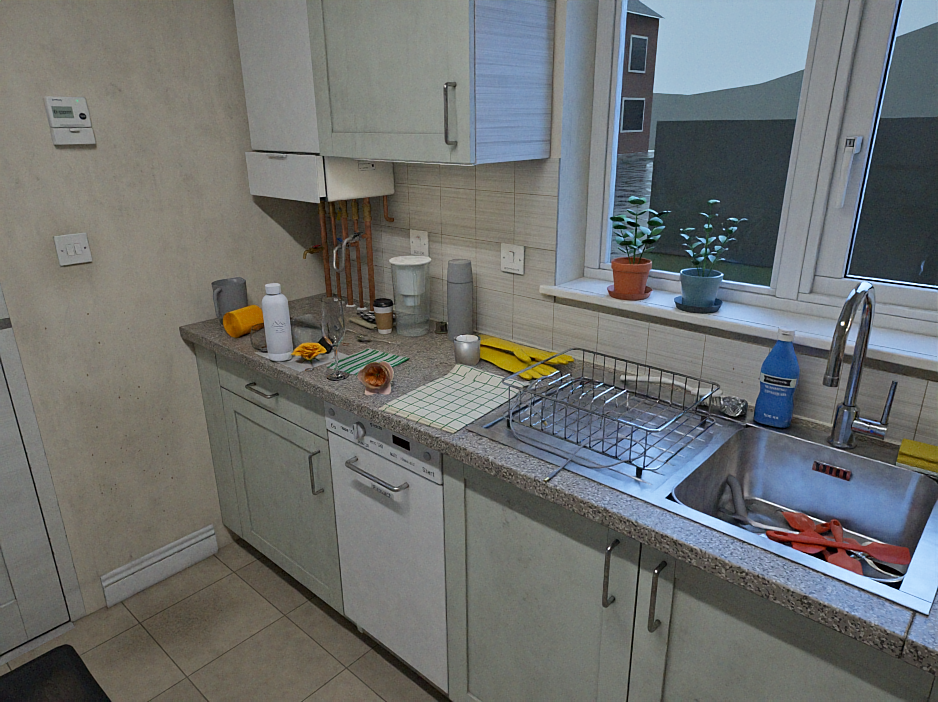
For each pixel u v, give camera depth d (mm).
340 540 1901
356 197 2077
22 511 1960
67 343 1947
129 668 1964
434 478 1514
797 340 1422
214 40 2071
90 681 1918
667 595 1153
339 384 1694
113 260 1990
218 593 2263
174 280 2141
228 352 1985
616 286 1719
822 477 1366
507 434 1420
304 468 1950
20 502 1950
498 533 1428
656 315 1634
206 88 2084
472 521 1478
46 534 2024
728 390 1581
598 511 1158
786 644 1031
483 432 1418
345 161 2013
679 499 1228
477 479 1418
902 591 940
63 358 1948
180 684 1905
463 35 1446
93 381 2025
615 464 1257
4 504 1920
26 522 1975
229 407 2176
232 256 2274
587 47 1717
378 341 2019
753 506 1443
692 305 1589
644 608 1196
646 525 1098
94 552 2147
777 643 1041
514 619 1468
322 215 2372
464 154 1532
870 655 939
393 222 2241
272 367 1825
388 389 1635
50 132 1800
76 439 2026
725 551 1031
